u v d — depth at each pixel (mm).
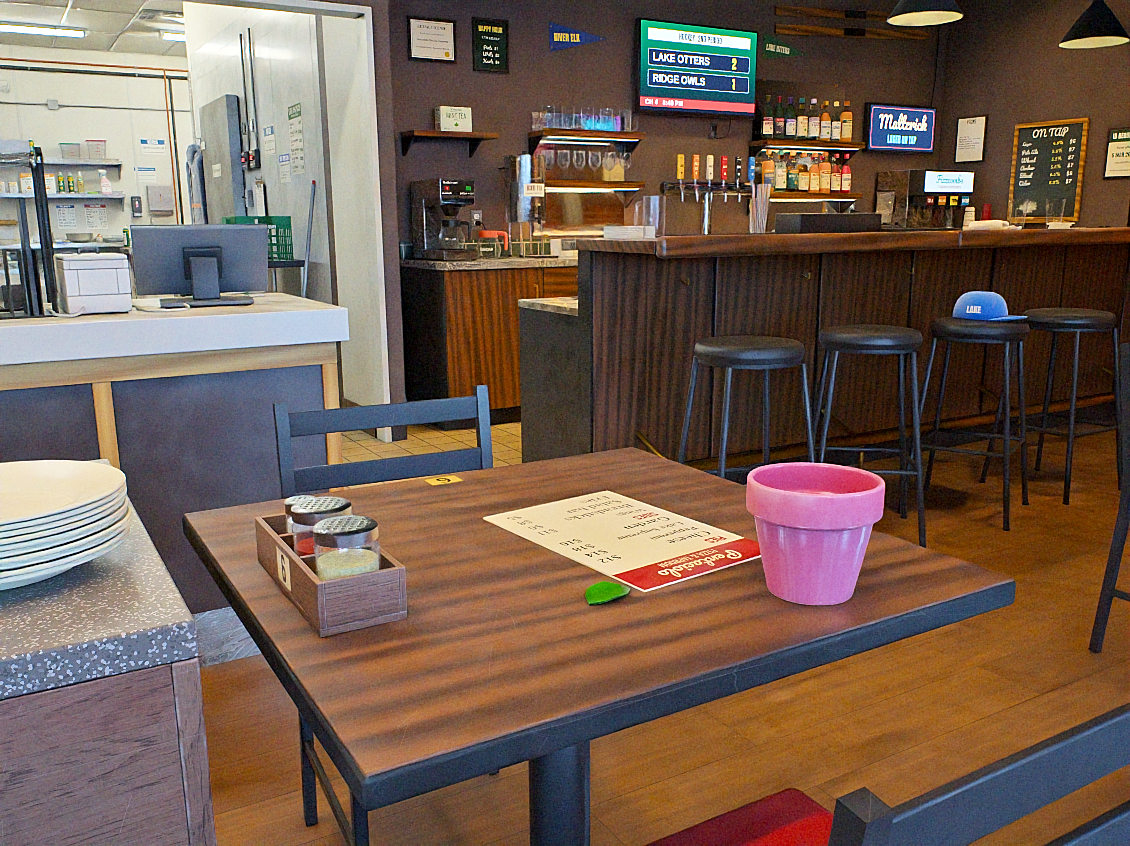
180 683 714
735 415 4141
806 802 1135
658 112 6250
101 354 2256
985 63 7340
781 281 4135
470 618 983
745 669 886
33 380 2214
